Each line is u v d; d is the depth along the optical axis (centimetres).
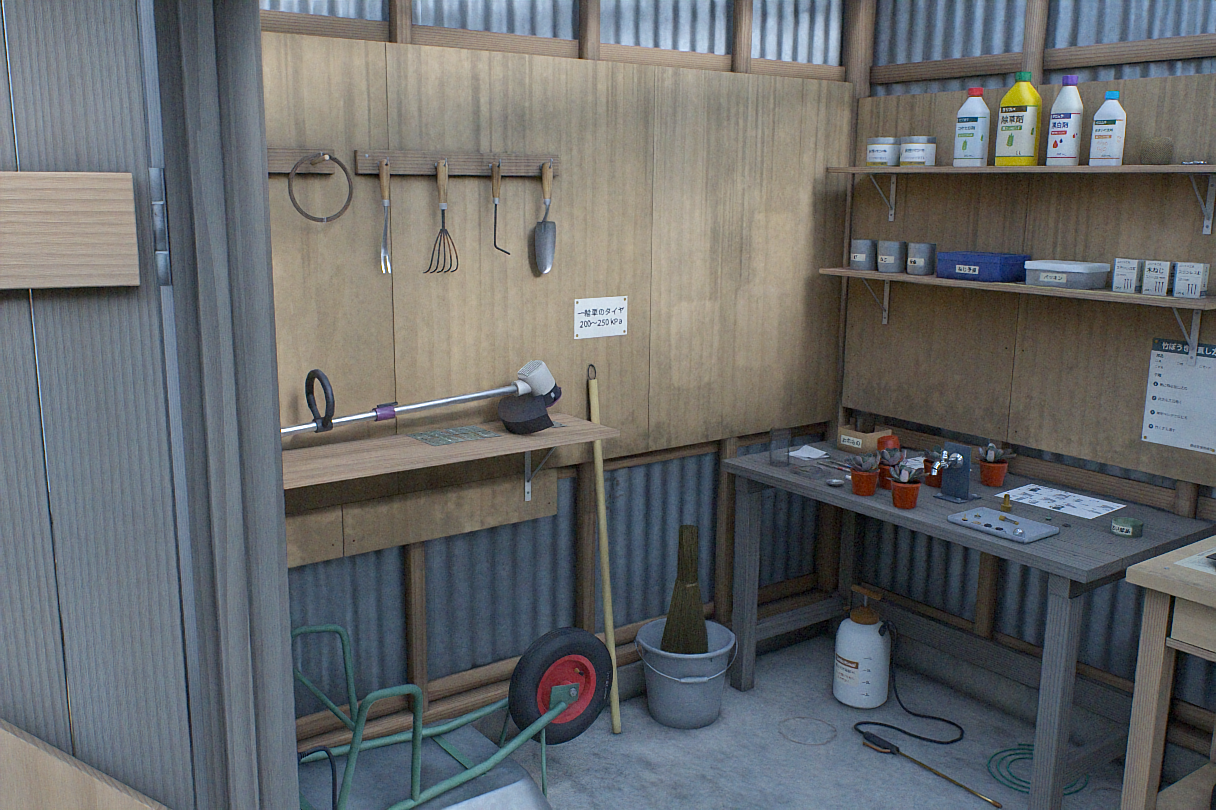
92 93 97.8
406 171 290.6
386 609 322.7
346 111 280.2
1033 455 357.8
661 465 374.5
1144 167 288.8
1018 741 346.8
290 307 280.3
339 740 311.3
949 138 359.0
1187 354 305.2
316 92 274.9
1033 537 286.9
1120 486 331.5
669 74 338.1
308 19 276.6
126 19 97.8
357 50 279.2
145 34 104.3
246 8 106.1
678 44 350.3
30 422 100.6
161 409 105.2
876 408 396.1
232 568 113.6
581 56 323.6
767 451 405.1
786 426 395.2
